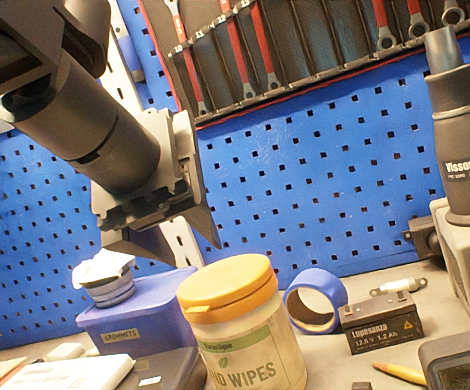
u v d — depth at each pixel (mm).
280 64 786
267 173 850
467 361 424
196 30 803
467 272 511
